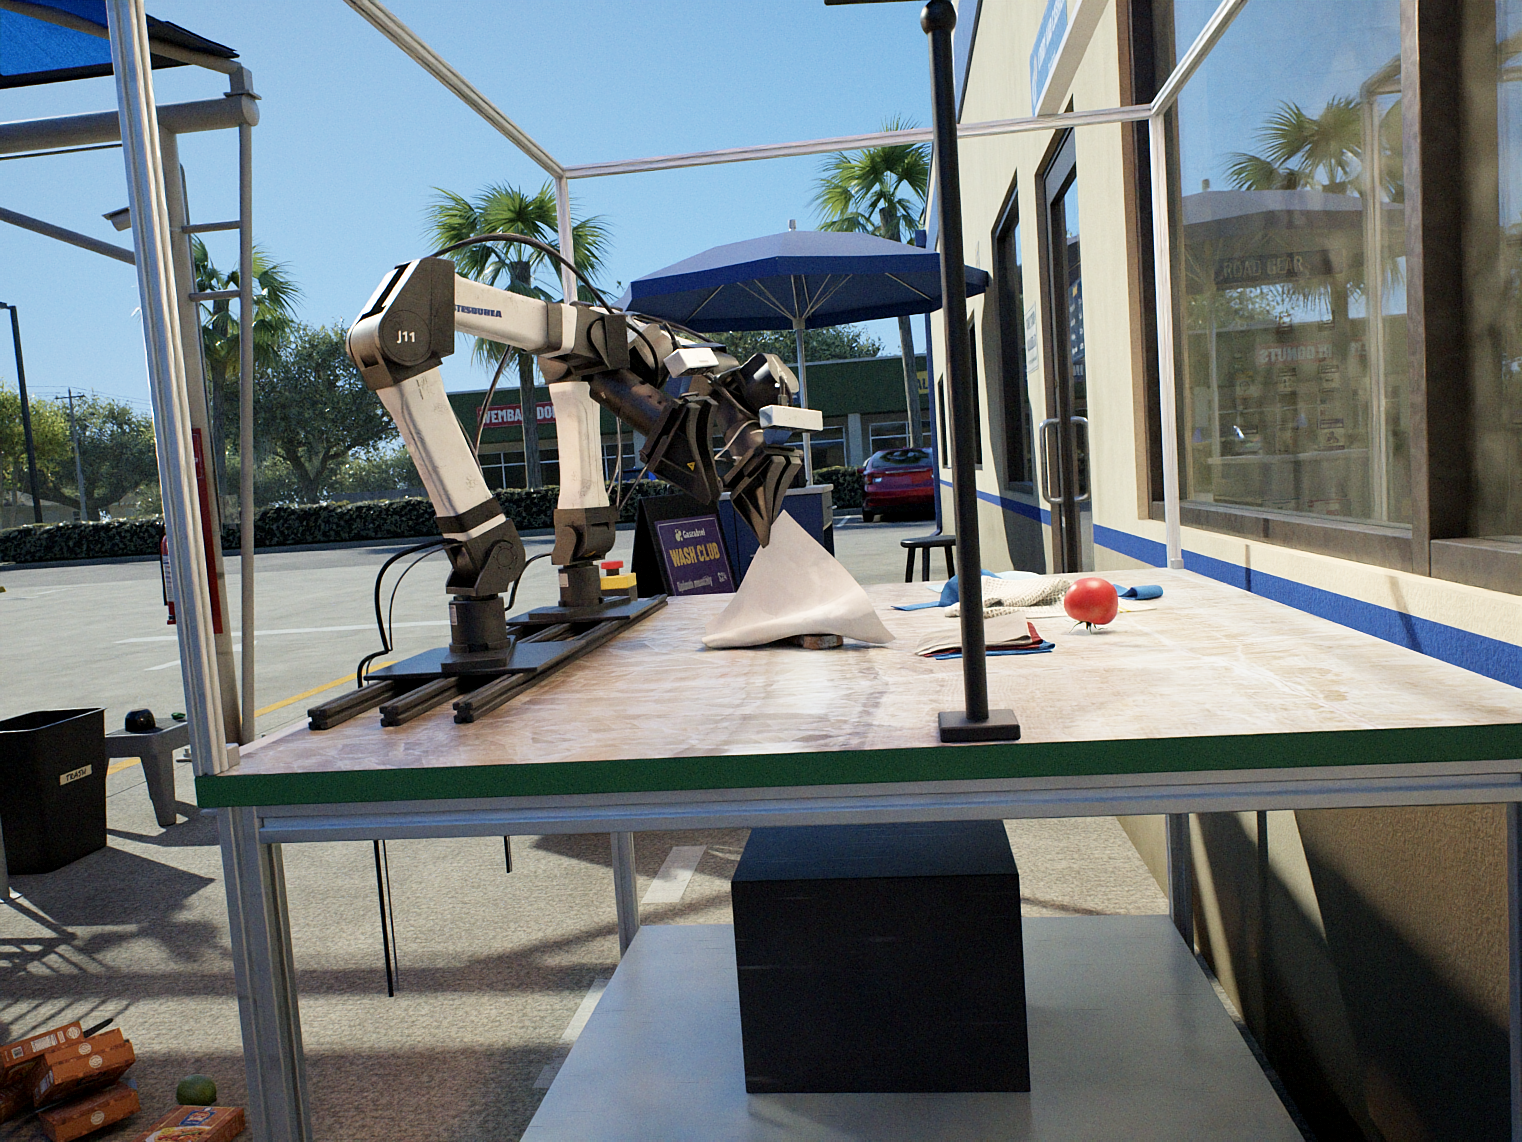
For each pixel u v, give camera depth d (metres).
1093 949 1.980
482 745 0.994
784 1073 1.586
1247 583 1.977
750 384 1.537
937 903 1.539
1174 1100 1.505
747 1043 1.588
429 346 1.255
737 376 1.549
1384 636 1.424
